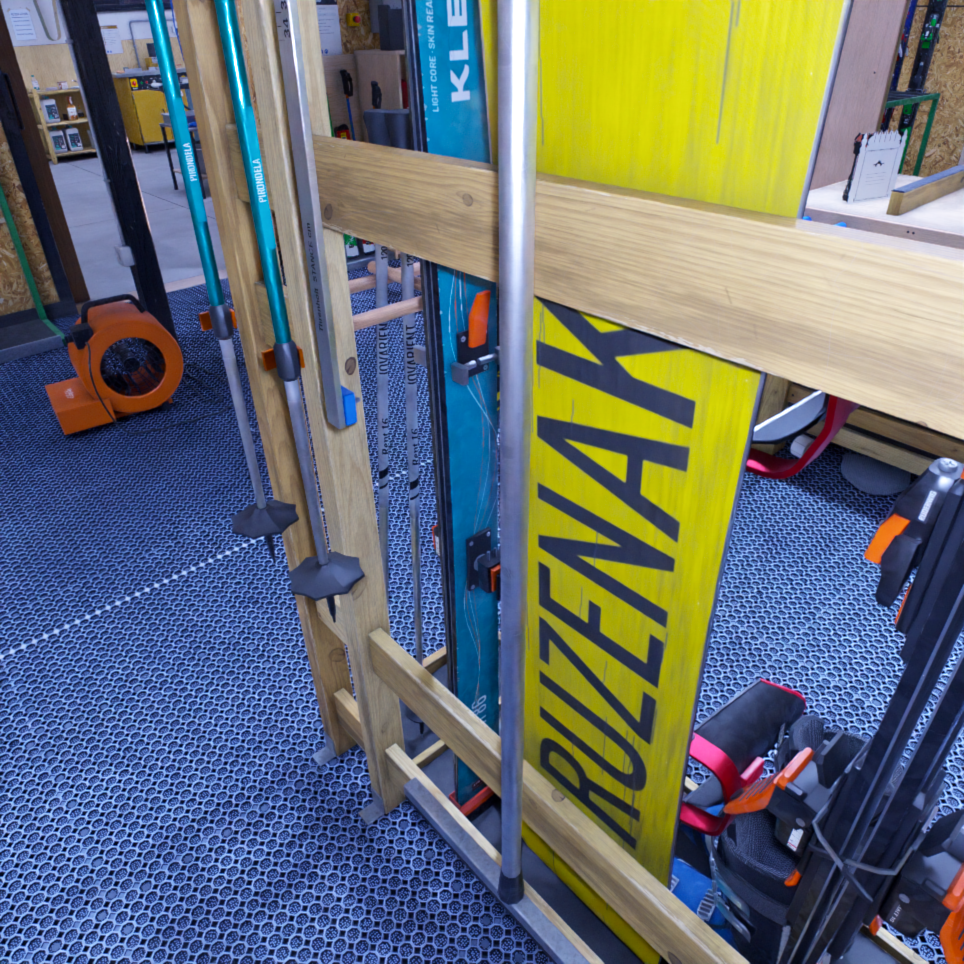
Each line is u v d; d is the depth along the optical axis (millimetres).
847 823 649
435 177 628
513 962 1205
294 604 1969
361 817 1433
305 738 1610
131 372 3044
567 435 684
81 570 2102
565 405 668
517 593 640
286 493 1182
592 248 526
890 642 1796
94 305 2722
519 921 922
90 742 1602
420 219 666
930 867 634
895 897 658
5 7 7808
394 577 2046
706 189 471
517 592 639
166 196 6590
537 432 717
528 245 477
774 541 2140
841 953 736
